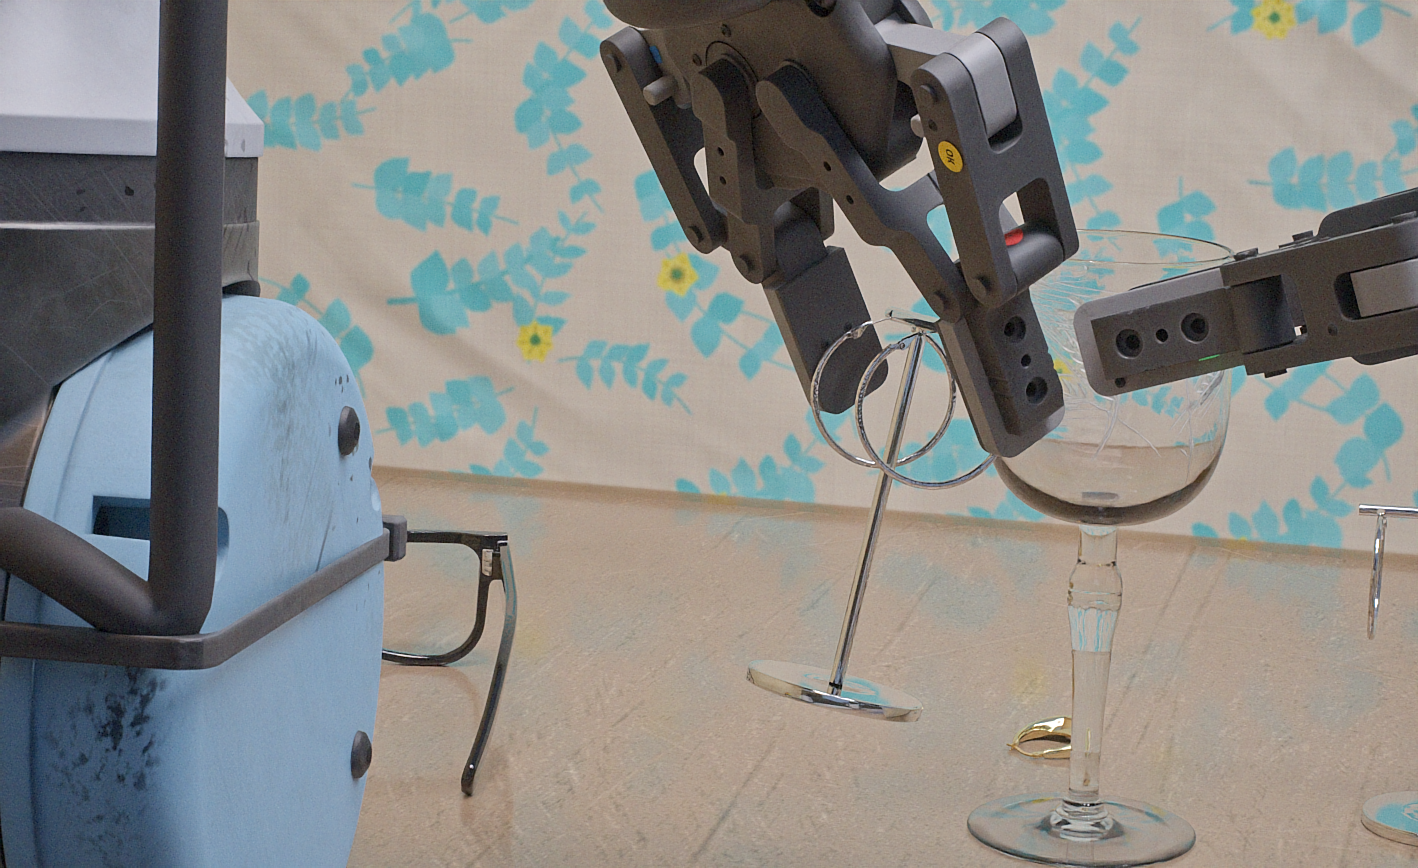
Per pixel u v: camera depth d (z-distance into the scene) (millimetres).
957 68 639
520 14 1270
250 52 1302
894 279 1252
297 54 1297
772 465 1280
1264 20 1196
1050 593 1154
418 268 1302
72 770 327
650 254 1275
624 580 1153
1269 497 1230
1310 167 1202
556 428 1300
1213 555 1225
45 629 320
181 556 318
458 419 1310
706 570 1172
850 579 1166
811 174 700
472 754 890
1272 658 1072
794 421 1274
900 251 686
